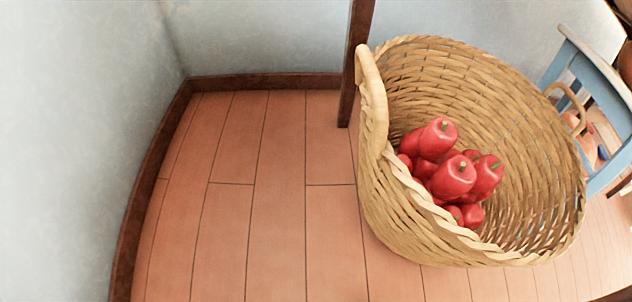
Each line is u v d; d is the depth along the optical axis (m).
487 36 0.548
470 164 0.285
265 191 0.476
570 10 0.380
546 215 0.211
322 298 0.334
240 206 0.448
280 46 0.595
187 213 0.422
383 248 0.400
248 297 0.325
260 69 0.653
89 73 0.252
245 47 0.588
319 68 0.662
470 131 0.467
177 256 0.355
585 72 0.201
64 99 0.196
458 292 0.323
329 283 0.354
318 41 0.588
